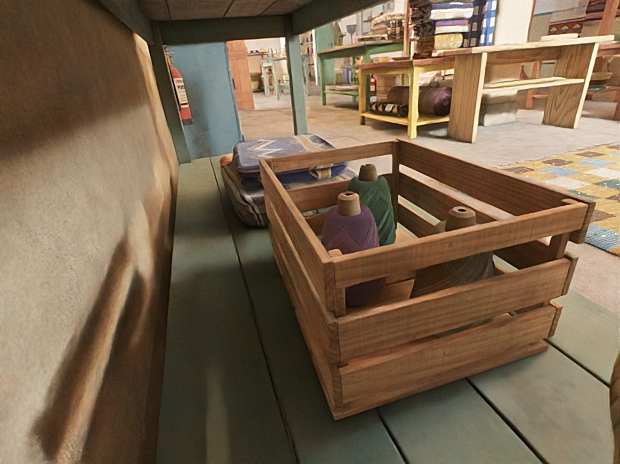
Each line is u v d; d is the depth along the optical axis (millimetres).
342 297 293
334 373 321
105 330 399
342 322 294
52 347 283
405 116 2645
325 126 3259
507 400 357
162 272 813
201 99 2023
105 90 659
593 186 1353
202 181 1193
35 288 277
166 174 1320
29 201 298
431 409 355
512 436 324
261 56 9269
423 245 283
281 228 469
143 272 633
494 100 2569
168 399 393
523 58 2265
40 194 319
